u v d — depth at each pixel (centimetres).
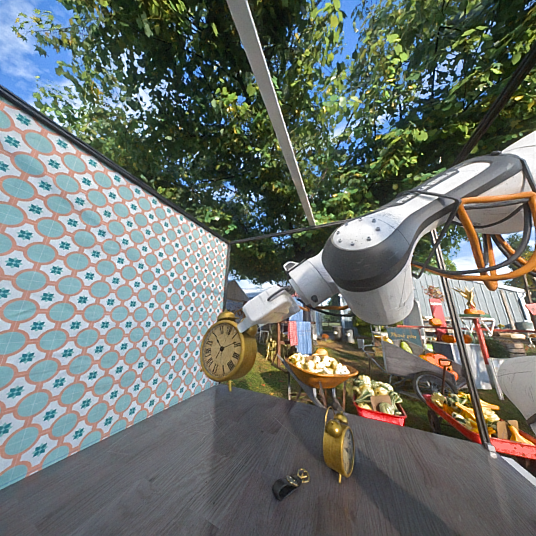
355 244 20.4
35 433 51.1
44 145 57.7
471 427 149.2
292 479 49.5
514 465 59.0
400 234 19.2
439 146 262.9
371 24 492.1
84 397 61.1
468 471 55.6
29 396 50.7
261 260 546.8
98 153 69.5
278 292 28.2
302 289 33.0
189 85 285.5
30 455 50.0
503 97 47.6
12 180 51.3
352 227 22.1
